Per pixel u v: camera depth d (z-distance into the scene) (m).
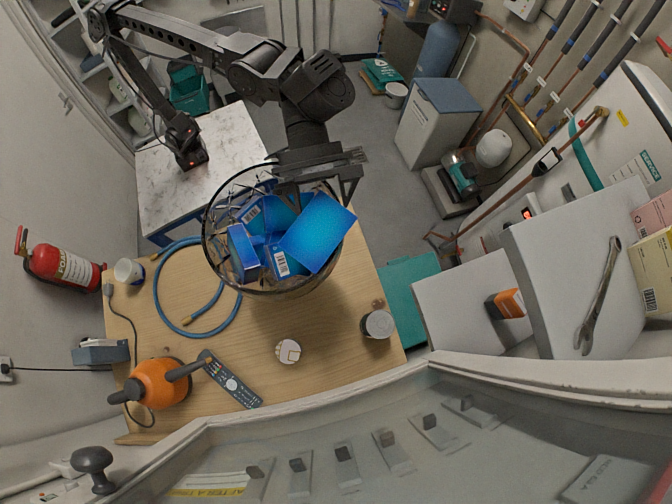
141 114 1.349
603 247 0.207
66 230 0.889
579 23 0.422
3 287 0.412
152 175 0.724
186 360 0.592
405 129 1.694
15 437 0.237
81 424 0.566
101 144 1.257
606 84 0.344
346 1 1.594
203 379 0.579
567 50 0.563
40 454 0.234
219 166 0.733
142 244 1.618
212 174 0.724
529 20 0.660
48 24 0.442
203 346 0.607
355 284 0.672
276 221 0.446
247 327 0.629
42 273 0.566
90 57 0.843
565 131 0.561
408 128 1.649
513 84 0.944
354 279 0.676
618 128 0.328
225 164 0.735
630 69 0.227
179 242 0.685
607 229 0.215
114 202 1.386
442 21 1.054
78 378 0.670
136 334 0.600
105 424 0.631
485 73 1.178
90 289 0.841
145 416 0.527
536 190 0.714
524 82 0.944
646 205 0.191
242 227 0.451
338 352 0.617
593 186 0.467
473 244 1.177
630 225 0.222
